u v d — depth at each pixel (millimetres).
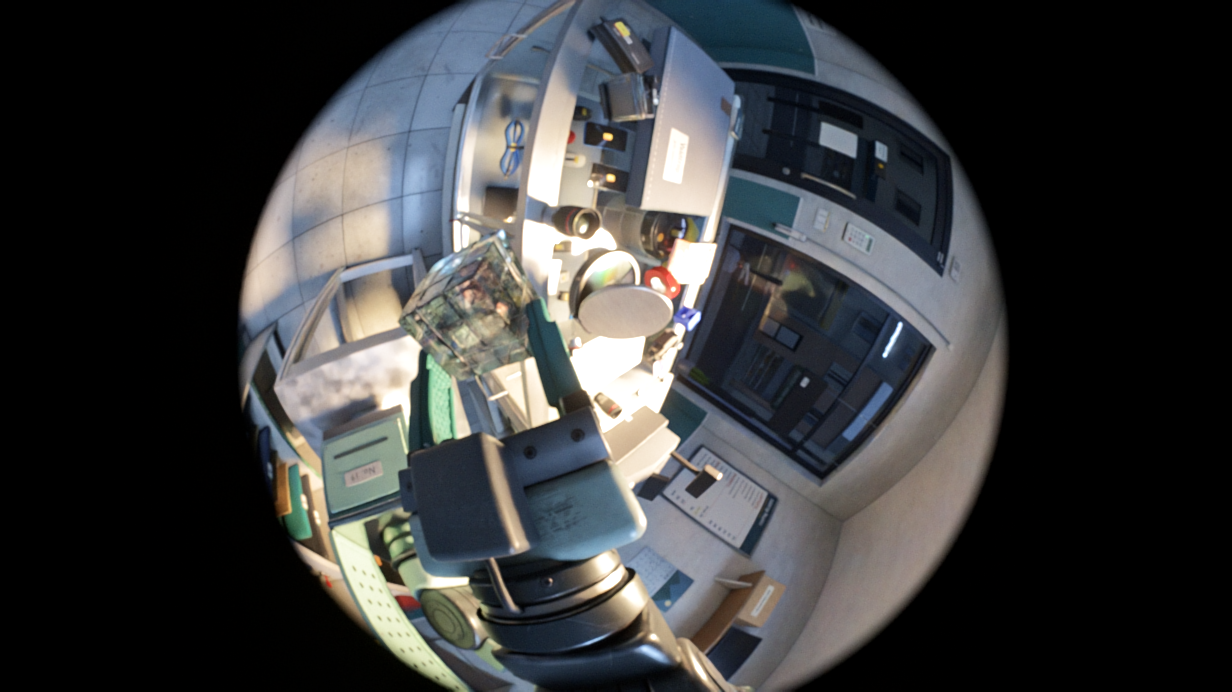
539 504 63
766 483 1665
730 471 1753
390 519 148
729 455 1902
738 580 959
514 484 61
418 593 115
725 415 2038
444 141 553
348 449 167
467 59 294
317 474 284
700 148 323
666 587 955
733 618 595
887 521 637
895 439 869
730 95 274
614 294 310
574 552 55
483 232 381
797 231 1103
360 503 125
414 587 114
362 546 101
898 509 600
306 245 258
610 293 308
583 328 379
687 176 345
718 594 892
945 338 493
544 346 113
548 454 74
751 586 782
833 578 704
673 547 1205
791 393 1527
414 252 685
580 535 58
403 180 528
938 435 525
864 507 1043
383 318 751
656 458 688
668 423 2128
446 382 126
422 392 99
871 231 778
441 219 769
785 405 1582
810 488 1470
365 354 243
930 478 425
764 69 635
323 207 261
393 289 741
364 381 252
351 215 410
